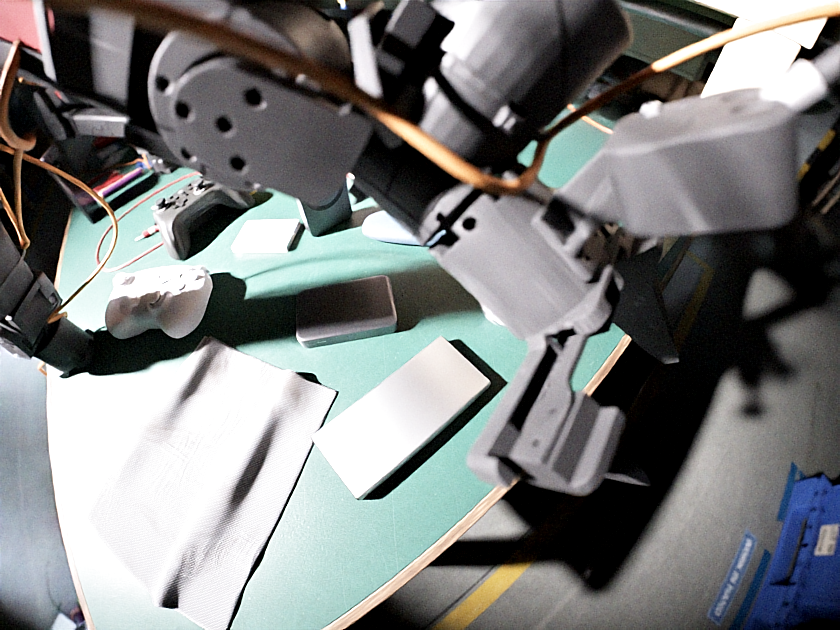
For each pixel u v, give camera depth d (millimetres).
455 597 681
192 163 88
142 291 285
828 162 1741
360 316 294
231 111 70
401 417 240
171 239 342
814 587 404
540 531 777
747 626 490
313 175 91
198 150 78
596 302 97
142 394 257
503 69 71
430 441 244
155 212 353
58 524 659
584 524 778
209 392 261
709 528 714
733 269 1407
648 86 1878
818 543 493
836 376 977
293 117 74
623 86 90
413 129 72
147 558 172
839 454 754
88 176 574
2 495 654
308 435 243
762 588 551
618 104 765
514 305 116
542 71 70
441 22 68
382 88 81
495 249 107
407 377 260
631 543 729
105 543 171
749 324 1183
